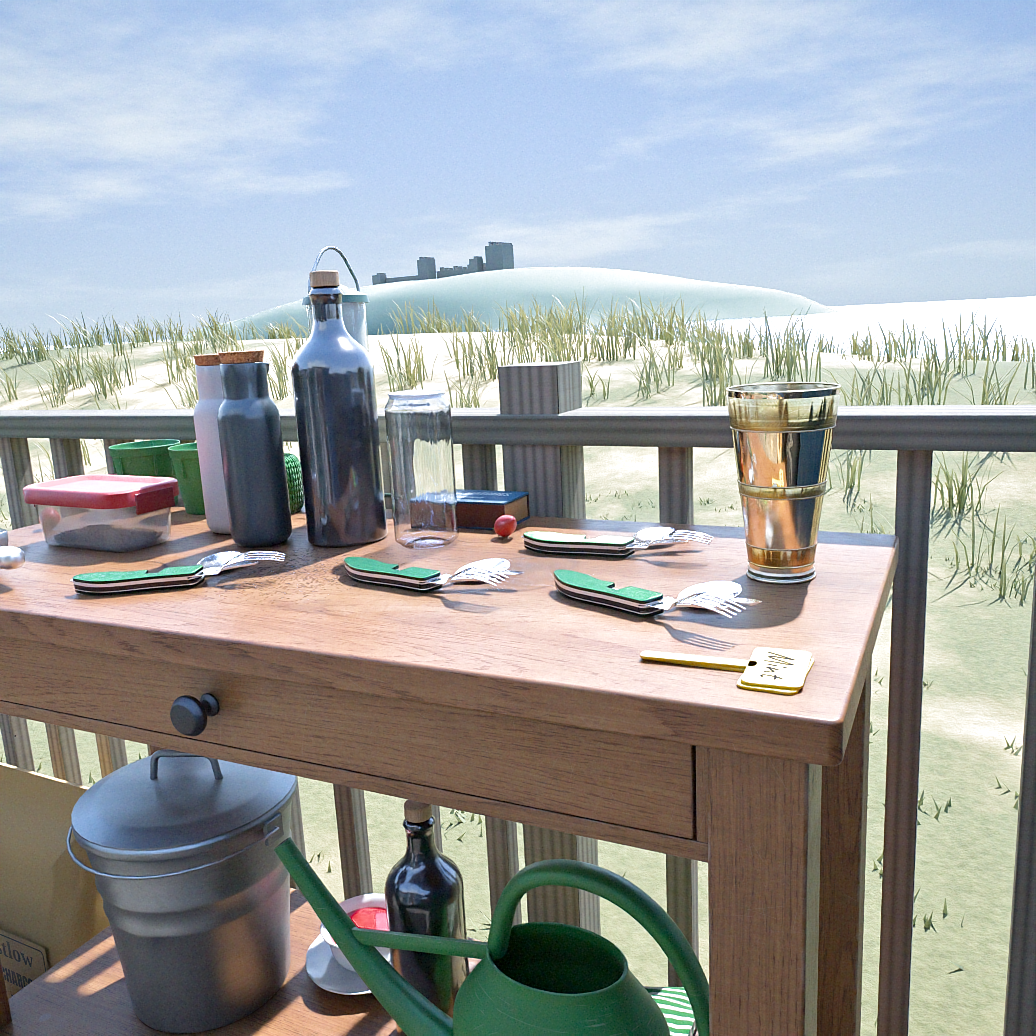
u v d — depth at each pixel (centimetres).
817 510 74.0
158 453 119.3
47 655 83.9
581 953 89.2
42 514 111.3
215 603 77.5
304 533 102.7
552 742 62.3
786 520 73.3
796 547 74.1
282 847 93.4
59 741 160.3
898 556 93.7
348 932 92.4
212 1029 104.3
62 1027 105.9
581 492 111.6
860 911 91.8
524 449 107.1
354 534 94.9
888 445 89.5
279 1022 105.0
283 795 105.0
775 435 71.3
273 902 106.7
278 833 103.1
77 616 75.8
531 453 106.8
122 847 96.0
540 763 63.1
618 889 78.4
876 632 68.3
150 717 79.5
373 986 91.4
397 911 95.6
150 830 97.4
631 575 79.6
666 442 99.1
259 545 96.1
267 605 76.2
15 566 85.1
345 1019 104.9
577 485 110.3
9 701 87.9
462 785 66.4
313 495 94.6
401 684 62.0
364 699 68.7
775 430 71.1
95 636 74.6
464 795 66.7
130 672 79.4
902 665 95.8
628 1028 78.9
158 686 78.3
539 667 59.6
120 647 73.6
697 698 53.6
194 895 98.9
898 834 99.6
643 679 56.8
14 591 84.5
